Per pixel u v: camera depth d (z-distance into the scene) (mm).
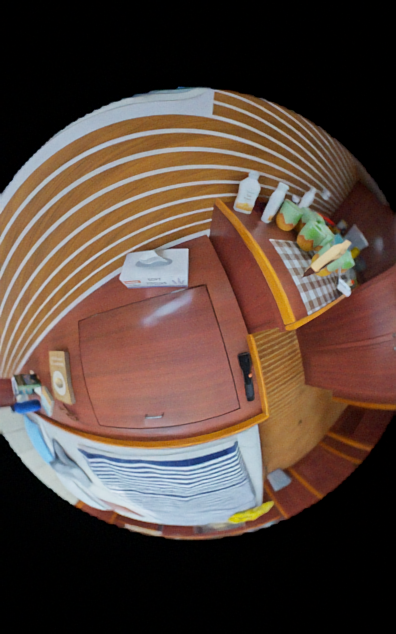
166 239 416
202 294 407
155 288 411
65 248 193
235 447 238
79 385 301
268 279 239
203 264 441
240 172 223
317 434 590
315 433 607
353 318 362
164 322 380
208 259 448
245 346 364
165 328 375
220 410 307
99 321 374
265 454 627
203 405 312
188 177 212
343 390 368
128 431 269
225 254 415
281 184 171
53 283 236
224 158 165
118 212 222
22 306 158
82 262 274
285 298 205
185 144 108
